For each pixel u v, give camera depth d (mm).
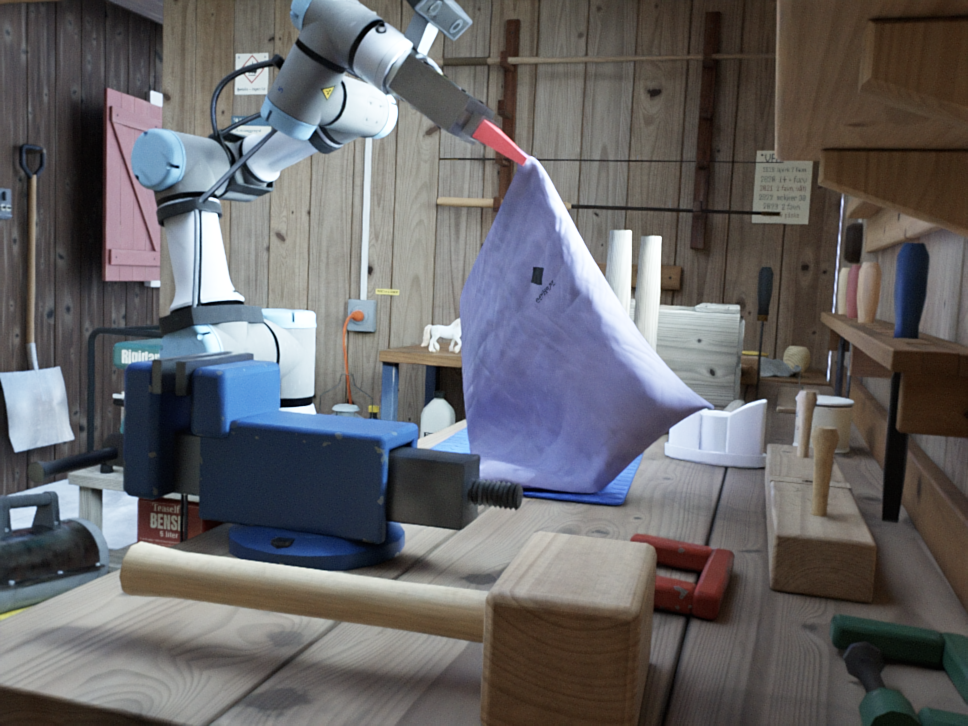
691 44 2635
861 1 248
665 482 1035
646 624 475
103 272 4448
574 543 529
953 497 750
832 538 668
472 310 1074
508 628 441
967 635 612
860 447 1325
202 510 733
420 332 2945
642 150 2698
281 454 709
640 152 2700
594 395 923
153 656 522
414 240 2927
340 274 3013
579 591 449
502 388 1026
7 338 4134
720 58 2556
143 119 4646
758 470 1126
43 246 4297
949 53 257
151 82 4943
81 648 528
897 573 740
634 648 428
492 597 444
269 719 456
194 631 560
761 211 2608
